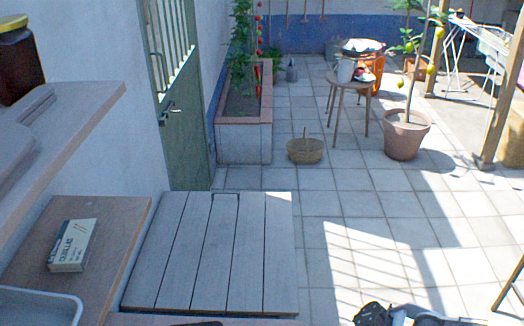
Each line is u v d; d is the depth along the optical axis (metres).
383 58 4.089
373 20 5.312
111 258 0.622
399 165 3.072
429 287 2.034
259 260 1.242
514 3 4.957
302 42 5.549
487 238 2.319
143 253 1.281
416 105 4.045
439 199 2.686
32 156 0.410
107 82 0.612
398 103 4.096
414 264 2.185
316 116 3.874
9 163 0.366
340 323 1.879
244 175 3.005
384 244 2.333
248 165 3.127
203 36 2.504
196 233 1.357
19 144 0.397
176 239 1.334
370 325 0.610
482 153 2.970
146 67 1.364
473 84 4.573
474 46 5.396
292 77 4.616
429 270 2.139
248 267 1.218
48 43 0.738
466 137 3.437
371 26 5.362
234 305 1.098
